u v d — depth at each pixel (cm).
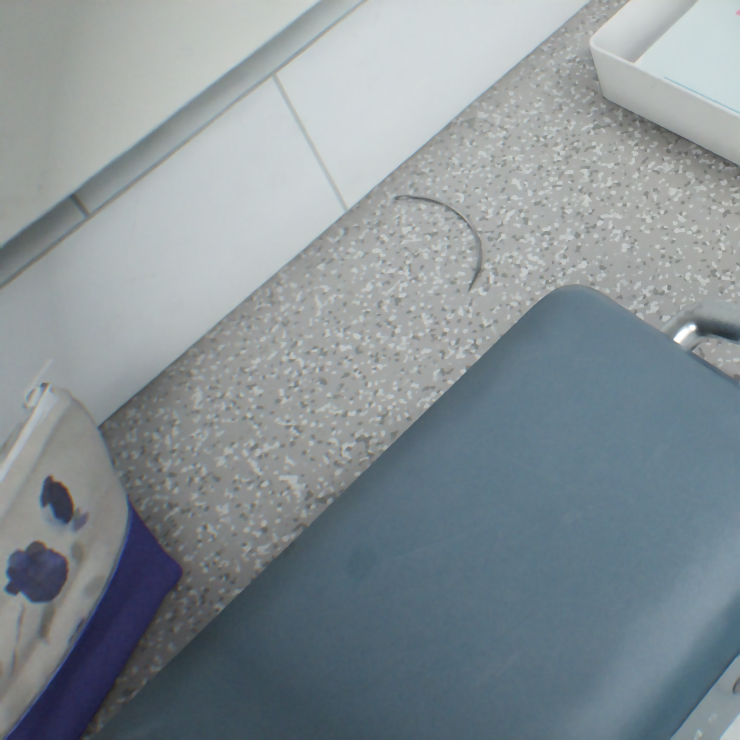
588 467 40.8
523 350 44.1
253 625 39.2
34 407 49.1
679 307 60.8
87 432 50.8
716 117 63.7
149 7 48.6
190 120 57.7
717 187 65.0
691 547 38.6
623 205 65.2
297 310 64.1
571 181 66.7
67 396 49.9
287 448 59.2
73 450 50.4
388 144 67.7
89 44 47.4
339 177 66.1
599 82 69.2
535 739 35.9
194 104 57.4
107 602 52.1
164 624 54.7
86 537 50.7
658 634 37.4
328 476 58.0
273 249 64.8
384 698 37.2
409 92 67.2
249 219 62.8
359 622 38.7
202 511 57.8
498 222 65.7
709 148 66.2
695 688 37.4
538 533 39.7
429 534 40.2
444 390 59.9
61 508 49.6
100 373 60.0
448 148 69.5
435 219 66.5
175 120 57.1
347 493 41.9
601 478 40.5
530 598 38.4
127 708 38.5
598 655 37.0
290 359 62.3
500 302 62.6
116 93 49.1
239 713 37.5
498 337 61.3
